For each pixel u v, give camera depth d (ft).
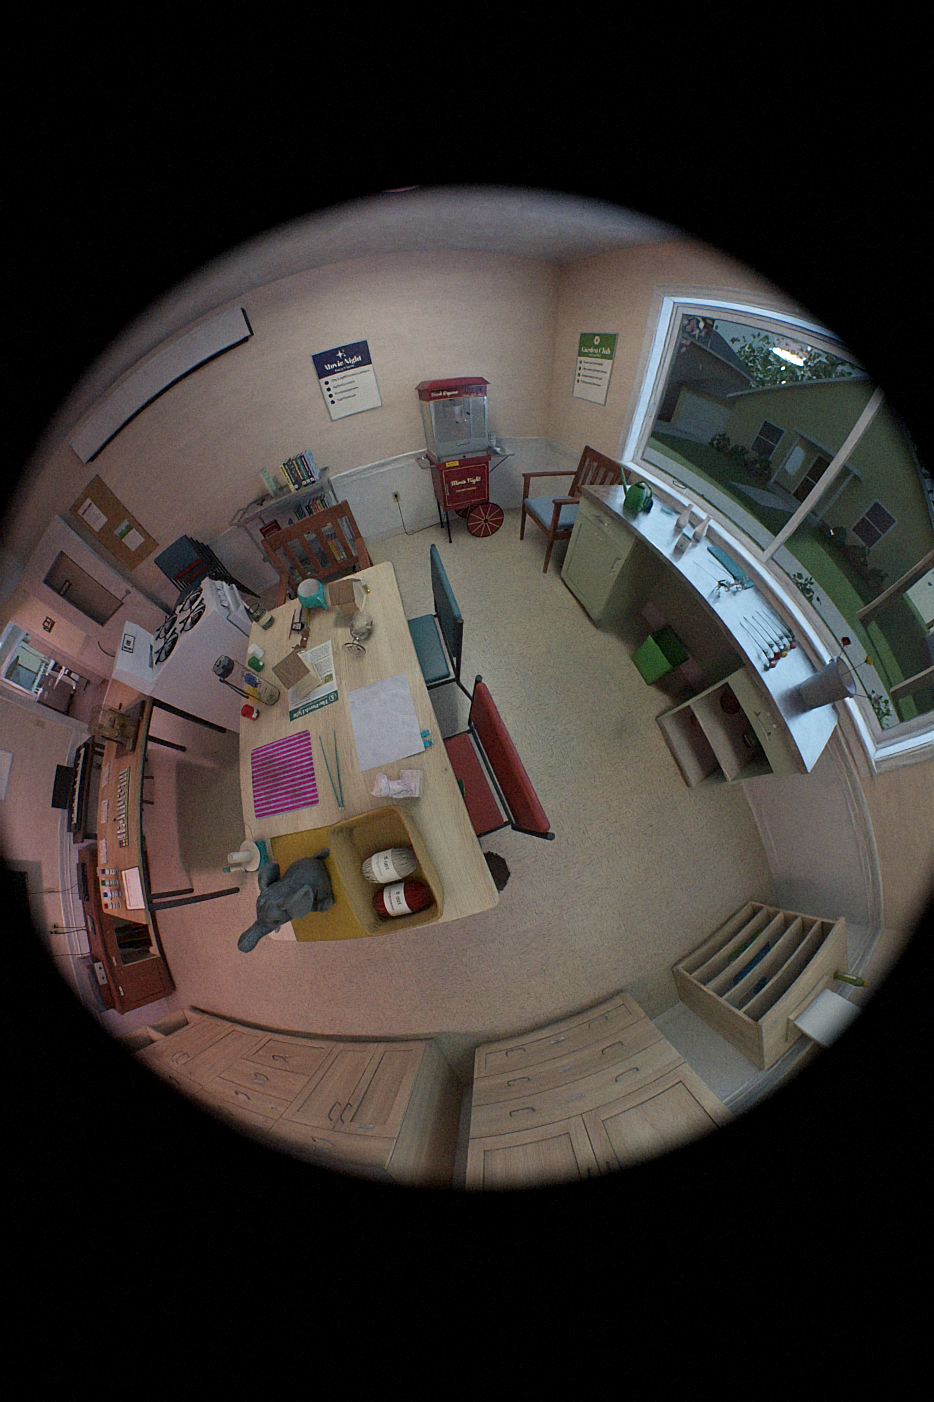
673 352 1.682
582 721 4.859
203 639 2.851
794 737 1.709
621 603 5.186
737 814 3.673
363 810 2.139
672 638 4.546
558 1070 1.235
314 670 2.773
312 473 4.206
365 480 5.818
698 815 3.827
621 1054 1.161
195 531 4.345
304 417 3.598
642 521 3.322
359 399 3.762
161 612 5.043
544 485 7.520
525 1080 1.183
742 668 2.368
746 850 3.292
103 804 1.871
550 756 4.614
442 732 4.913
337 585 2.770
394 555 7.325
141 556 3.619
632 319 1.539
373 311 1.921
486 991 2.779
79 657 4.490
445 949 3.192
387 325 2.319
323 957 2.993
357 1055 1.628
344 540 4.250
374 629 3.006
